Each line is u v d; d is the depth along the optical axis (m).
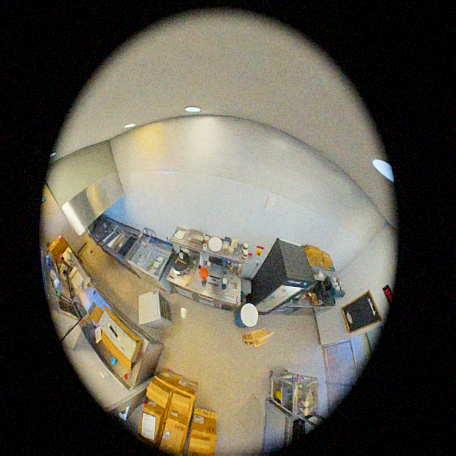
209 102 0.485
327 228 1.135
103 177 1.081
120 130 0.749
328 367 1.086
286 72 0.123
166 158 1.147
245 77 0.205
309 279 1.016
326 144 0.411
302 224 1.252
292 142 0.752
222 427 0.715
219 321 2.148
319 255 1.234
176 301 2.307
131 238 2.259
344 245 1.163
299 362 1.411
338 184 0.754
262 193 1.181
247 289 2.150
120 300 1.906
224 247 1.632
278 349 1.705
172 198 1.521
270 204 1.186
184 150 1.061
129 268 2.133
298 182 0.963
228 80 0.240
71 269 1.124
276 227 1.411
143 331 1.504
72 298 0.573
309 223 1.204
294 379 0.946
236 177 1.150
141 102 0.329
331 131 0.245
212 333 1.957
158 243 2.302
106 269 2.289
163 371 1.182
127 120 0.526
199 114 0.796
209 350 1.714
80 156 0.578
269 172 1.014
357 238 0.970
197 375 1.355
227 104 0.491
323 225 1.136
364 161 0.195
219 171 1.151
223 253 1.641
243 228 1.571
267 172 1.021
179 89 0.302
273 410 0.705
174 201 1.549
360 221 0.808
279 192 1.111
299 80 0.125
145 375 0.871
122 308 1.805
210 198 1.394
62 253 1.190
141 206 1.782
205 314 2.220
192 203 1.505
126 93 0.198
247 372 1.439
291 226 1.328
